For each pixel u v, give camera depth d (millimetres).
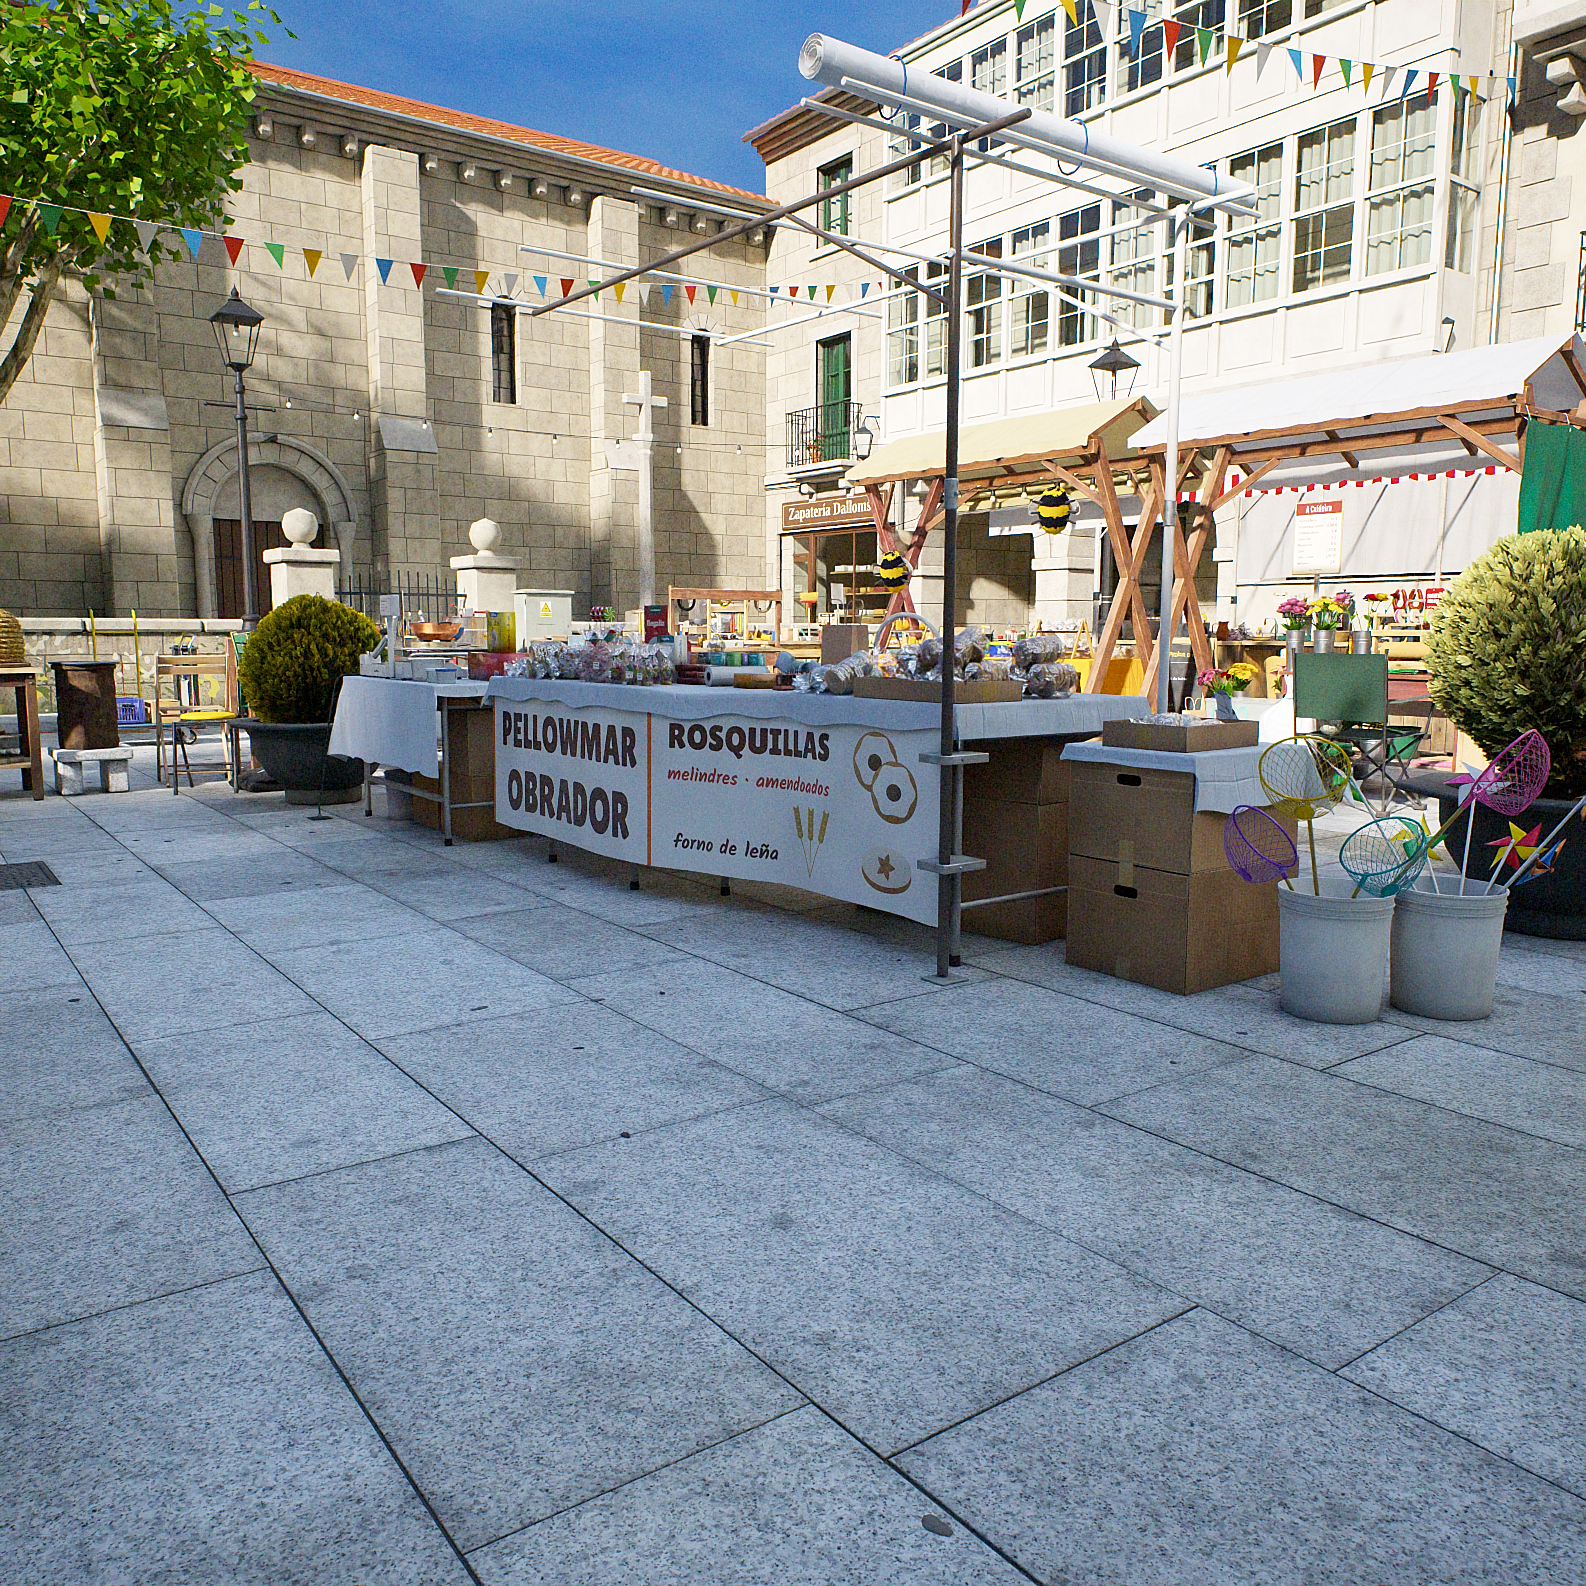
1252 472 9441
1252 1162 2340
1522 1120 2547
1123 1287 1893
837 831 3982
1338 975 3142
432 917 4306
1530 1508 1418
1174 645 9782
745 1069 2829
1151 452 8697
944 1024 3157
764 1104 2619
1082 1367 1687
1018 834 3951
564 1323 1791
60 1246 2007
